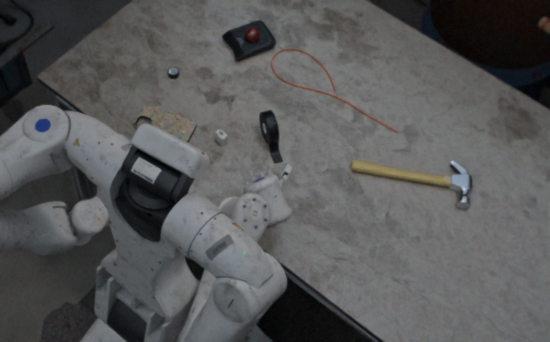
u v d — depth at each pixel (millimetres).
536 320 1809
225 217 1363
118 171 1398
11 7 2488
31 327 2594
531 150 2042
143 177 1358
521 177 2001
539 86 2619
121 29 2243
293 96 2126
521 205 1960
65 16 3274
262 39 2196
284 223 1933
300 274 1864
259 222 1615
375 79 2156
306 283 1859
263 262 1333
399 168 2013
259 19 2264
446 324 1803
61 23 3255
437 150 2041
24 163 1413
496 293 1842
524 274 1867
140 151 1379
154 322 1648
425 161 2024
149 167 1356
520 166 2018
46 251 1644
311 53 2201
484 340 1785
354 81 2153
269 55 2197
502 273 1868
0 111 3031
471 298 1836
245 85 2144
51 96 2219
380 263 1880
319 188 1983
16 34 2432
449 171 2009
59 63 2180
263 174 1932
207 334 1400
